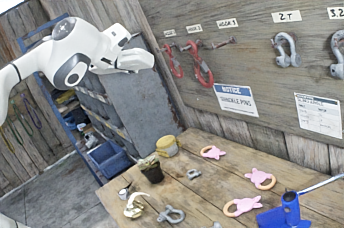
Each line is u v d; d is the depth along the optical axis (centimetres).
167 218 90.5
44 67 64.8
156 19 113.9
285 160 93.3
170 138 130.4
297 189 78.6
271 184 84.4
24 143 392.9
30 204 335.4
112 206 111.6
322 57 57.6
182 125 157.6
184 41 106.0
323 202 68.8
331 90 60.2
